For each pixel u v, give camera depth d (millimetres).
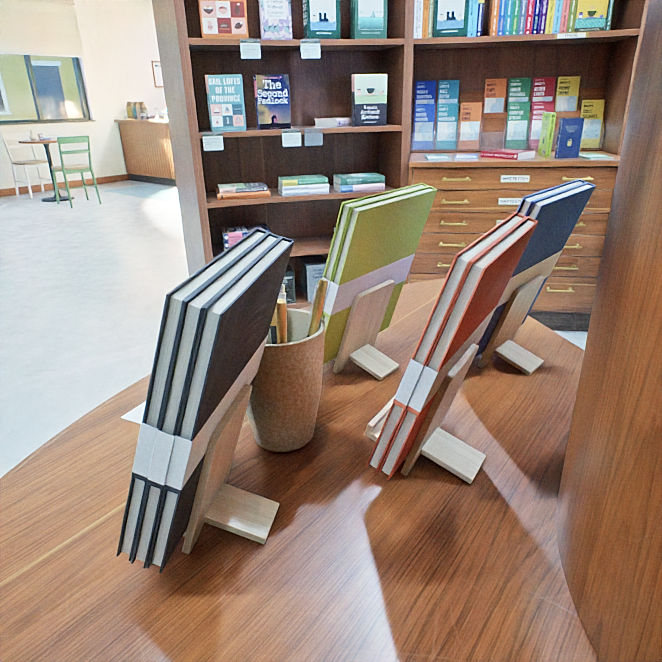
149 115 7931
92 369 2510
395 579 438
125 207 6402
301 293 3115
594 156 2499
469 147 2910
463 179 2509
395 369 770
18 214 6127
